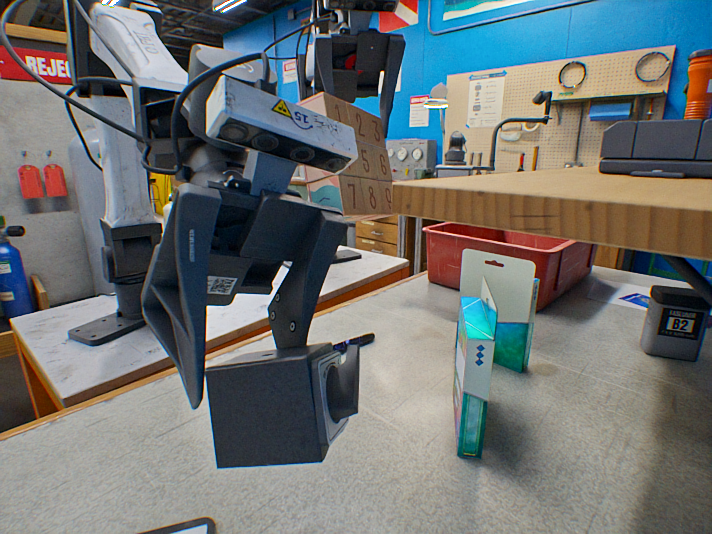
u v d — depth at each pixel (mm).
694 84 510
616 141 311
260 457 196
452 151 2189
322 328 586
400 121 3655
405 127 3629
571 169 417
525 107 2819
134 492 298
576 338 556
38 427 366
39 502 286
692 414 390
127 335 558
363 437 361
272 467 325
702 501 289
